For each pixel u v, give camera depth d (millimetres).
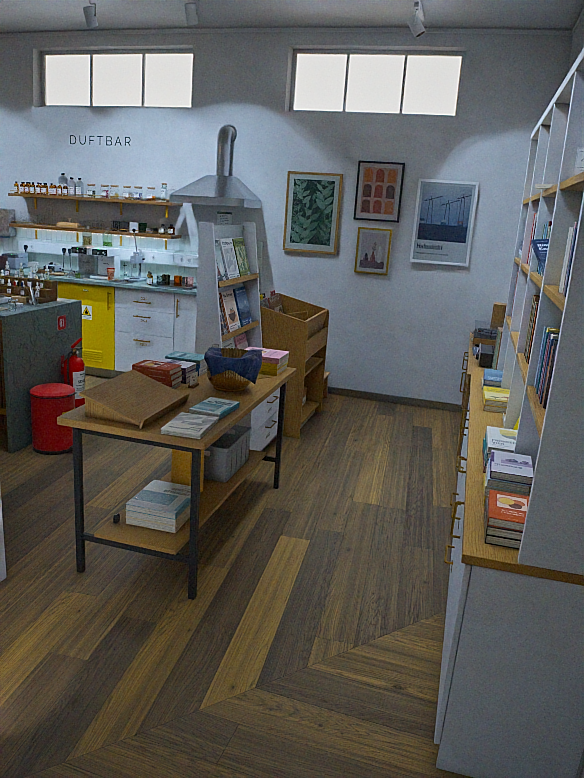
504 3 4485
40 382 4466
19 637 2506
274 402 4568
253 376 3243
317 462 4497
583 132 2018
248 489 3993
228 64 5727
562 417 1667
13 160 6550
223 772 1967
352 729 2173
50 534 3295
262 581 3019
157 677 2353
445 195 5474
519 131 5216
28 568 2979
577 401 1647
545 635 1823
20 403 4286
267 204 5938
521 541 1791
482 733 1955
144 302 5812
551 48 5004
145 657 2453
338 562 3229
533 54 5050
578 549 1738
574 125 2020
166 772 1951
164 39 5829
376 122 5505
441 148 5413
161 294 5794
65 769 1931
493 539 1890
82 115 6225
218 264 4087
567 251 1877
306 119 5659
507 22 4913
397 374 5986
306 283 6017
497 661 1883
